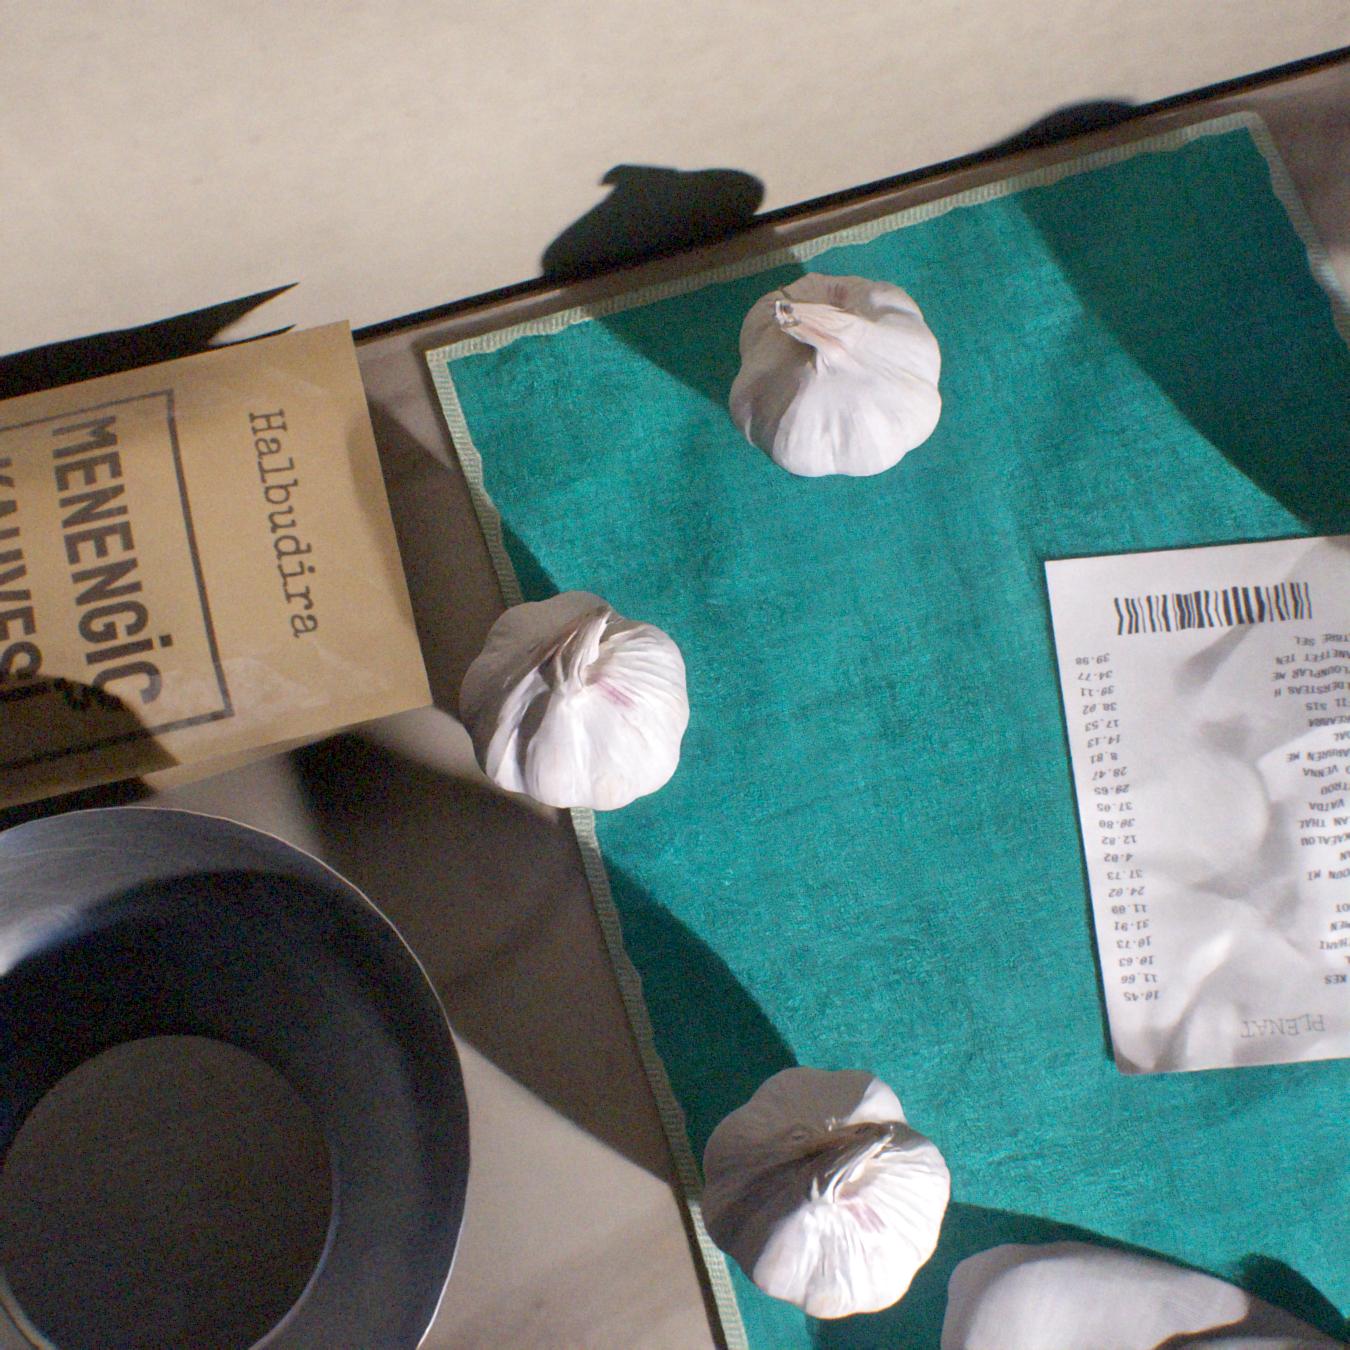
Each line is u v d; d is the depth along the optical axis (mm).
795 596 579
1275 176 611
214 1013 545
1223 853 551
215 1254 530
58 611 542
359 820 567
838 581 579
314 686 543
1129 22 586
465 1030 548
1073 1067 537
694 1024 545
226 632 541
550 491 591
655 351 603
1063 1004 542
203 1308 526
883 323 556
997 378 596
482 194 574
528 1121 541
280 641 543
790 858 557
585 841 560
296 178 546
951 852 555
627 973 549
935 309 603
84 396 573
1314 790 555
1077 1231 525
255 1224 532
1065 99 611
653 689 534
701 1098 539
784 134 588
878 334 554
